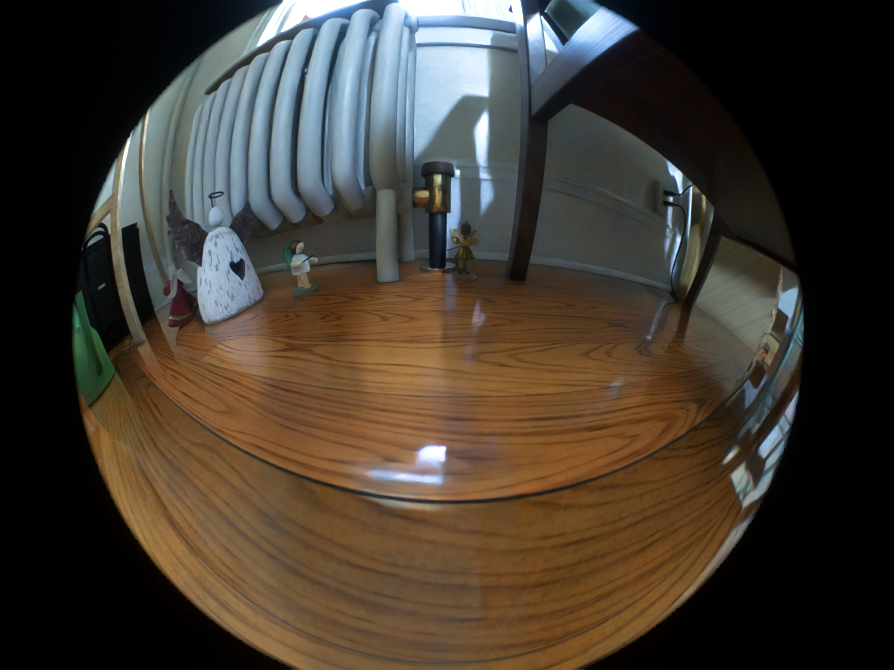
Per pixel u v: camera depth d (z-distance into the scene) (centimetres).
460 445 8.5
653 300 30.4
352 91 14.1
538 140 17.2
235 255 20.3
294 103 14.0
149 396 5.7
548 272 39.7
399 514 5.7
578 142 30.7
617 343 15.6
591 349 14.9
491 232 45.2
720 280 21.5
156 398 6.1
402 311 21.0
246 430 7.6
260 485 5.3
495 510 5.8
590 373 12.3
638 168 29.4
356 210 30.8
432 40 15.1
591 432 8.3
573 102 9.6
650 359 13.0
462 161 37.2
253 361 13.0
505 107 28.7
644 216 36.3
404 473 7.3
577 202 38.7
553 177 36.5
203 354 13.0
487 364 13.7
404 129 24.6
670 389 9.4
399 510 5.9
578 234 43.0
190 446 5.0
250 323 19.2
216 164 15.1
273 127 14.9
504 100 27.5
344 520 5.2
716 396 6.6
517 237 27.4
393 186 24.4
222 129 10.8
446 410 10.4
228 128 11.8
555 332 17.4
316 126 17.1
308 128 16.5
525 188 22.3
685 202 28.3
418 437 8.9
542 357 14.2
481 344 15.8
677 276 42.9
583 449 7.5
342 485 6.5
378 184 23.5
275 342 15.7
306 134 17.0
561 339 16.4
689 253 32.2
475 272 36.2
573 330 17.8
